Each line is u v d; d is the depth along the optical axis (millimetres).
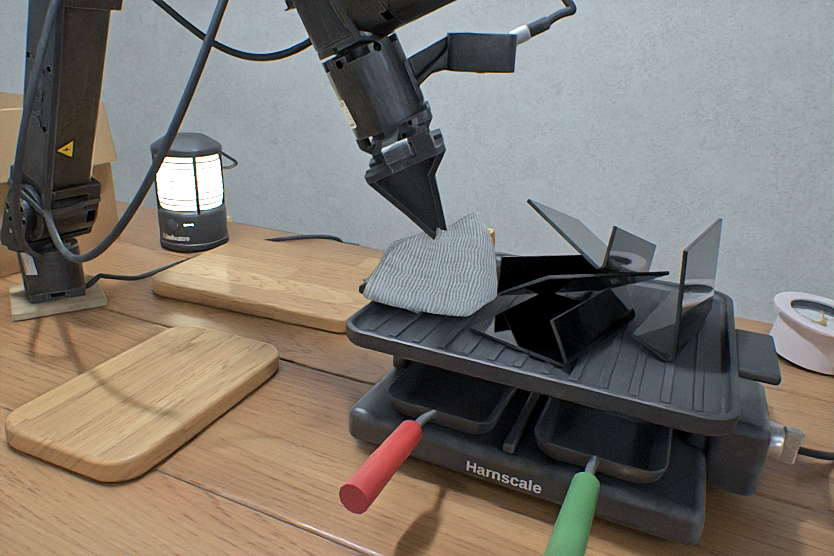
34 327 640
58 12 509
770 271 1114
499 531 397
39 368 563
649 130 1126
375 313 466
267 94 1448
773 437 426
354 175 1417
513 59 417
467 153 1286
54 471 433
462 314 459
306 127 1432
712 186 1111
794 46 996
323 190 1466
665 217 1161
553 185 1231
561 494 402
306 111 1418
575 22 1122
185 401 489
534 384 378
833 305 650
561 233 436
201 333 601
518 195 1268
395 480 439
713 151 1092
